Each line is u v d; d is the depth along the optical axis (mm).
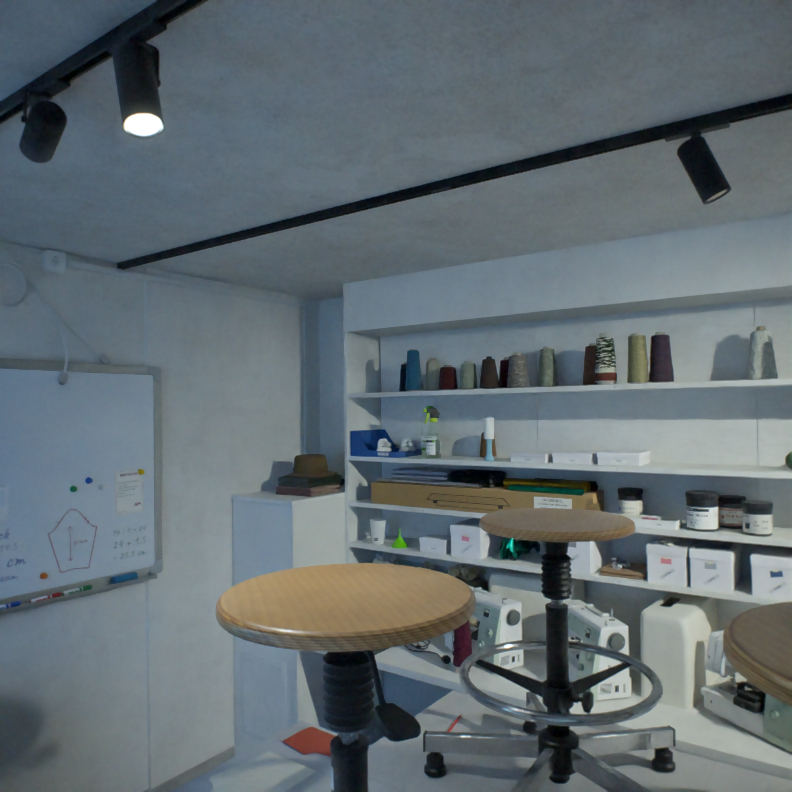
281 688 3324
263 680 3401
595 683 1523
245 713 3479
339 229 2564
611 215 2417
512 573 3182
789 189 2138
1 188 2036
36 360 2723
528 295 2997
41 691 2738
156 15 1119
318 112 1558
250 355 3700
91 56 1242
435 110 1555
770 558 2434
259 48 1277
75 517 2845
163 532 3219
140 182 2009
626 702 2507
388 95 1478
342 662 854
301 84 1422
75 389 2859
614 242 2770
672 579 2641
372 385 3808
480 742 1523
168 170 1914
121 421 3033
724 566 2529
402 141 1733
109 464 2980
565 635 1466
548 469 3239
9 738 2628
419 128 1654
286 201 2214
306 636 718
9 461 2630
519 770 1571
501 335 3397
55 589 2761
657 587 2654
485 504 3137
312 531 3413
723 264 2522
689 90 1465
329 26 1207
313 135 1688
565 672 1463
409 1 1136
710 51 1303
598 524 1416
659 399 2935
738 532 2561
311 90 1450
